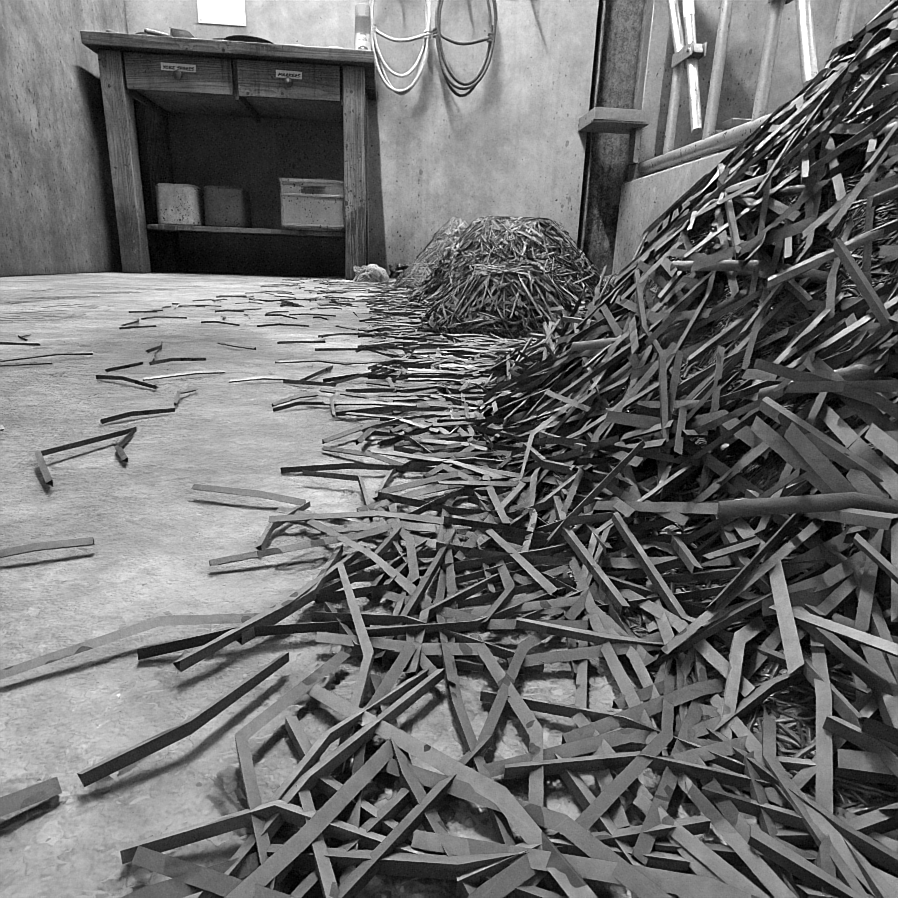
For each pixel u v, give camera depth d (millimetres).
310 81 2393
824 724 107
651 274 277
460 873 89
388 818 99
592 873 89
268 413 360
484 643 142
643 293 292
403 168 3012
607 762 109
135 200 2455
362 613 160
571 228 3170
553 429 272
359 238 2576
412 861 89
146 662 138
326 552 193
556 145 3047
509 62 2921
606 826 97
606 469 217
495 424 334
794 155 255
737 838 96
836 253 182
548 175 3085
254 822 95
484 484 240
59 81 2176
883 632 121
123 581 172
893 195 190
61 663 137
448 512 219
